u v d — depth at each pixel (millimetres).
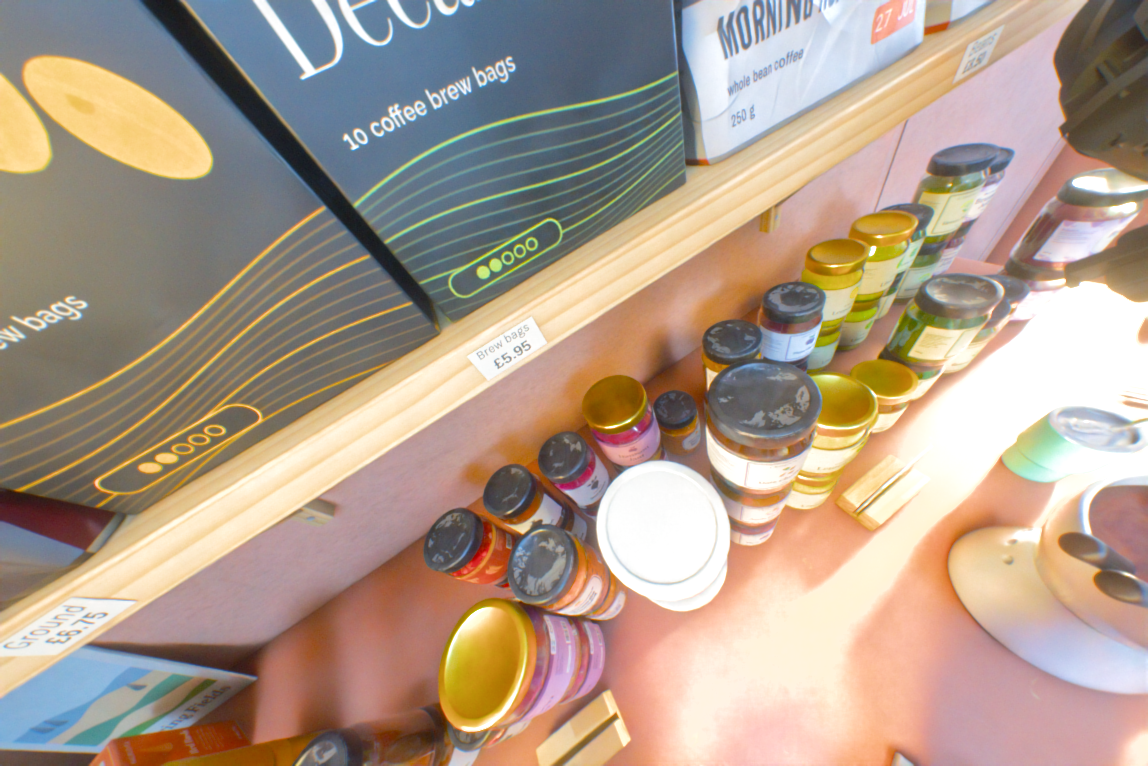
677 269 452
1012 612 243
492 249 135
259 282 103
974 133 641
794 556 339
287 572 419
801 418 171
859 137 175
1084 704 230
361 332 125
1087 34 166
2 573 104
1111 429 266
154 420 110
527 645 201
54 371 93
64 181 76
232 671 460
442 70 98
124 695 373
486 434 453
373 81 92
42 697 338
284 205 96
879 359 362
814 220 543
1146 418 249
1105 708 226
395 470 410
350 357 129
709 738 276
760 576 338
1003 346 410
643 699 305
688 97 157
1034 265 369
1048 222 346
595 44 113
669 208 152
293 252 103
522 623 210
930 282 314
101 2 66
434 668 379
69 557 111
